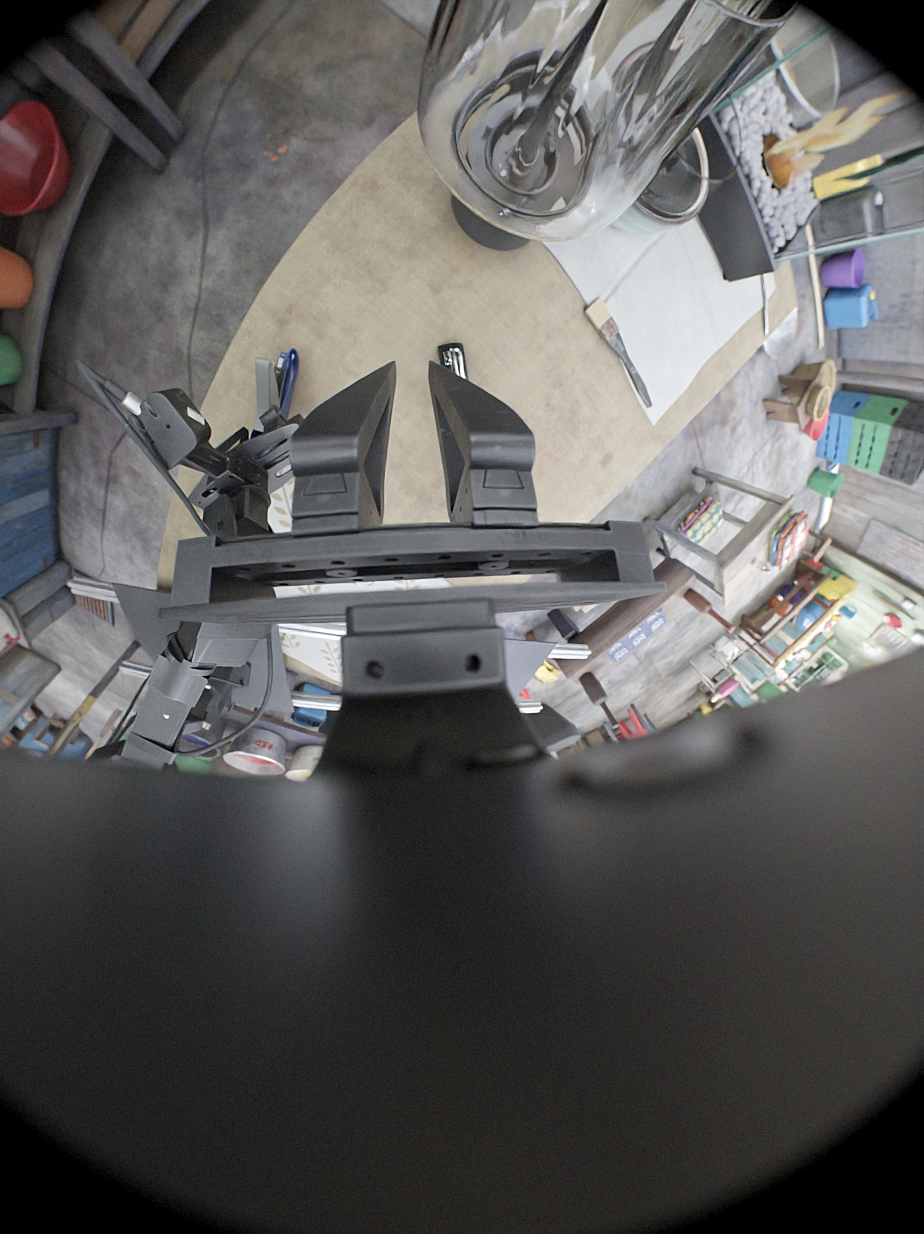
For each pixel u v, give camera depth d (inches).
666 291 9.30
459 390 3.11
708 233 6.51
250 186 13.96
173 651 6.23
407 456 14.31
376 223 7.05
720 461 48.61
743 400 39.32
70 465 27.13
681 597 47.65
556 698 101.32
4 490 17.07
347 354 10.64
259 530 8.07
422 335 10.64
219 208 14.63
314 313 9.15
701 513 46.98
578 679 58.44
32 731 59.97
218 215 15.19
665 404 13.64
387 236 7.50
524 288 9.57
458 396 2.99
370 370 11.30
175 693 6.34
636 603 51.27
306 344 9.95
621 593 2.35
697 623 91.19
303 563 2.62
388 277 8.73
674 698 144.85
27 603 27.14
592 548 2.80
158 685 6.08
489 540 2.69
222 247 18.06
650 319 10.40
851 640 77.40
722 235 6.08
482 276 9.12
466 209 6.43
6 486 17.19
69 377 19.72
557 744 85.63
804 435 44.91
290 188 15.48
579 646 27.12
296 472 2.49
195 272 18.92
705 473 46.23
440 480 15.45
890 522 39.51
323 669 23.62
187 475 12.14
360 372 11.27
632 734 131.34
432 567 3.58
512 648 23.56
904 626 43.71
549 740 86.79
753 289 8.33
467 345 11.17
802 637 76.26
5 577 21.51
